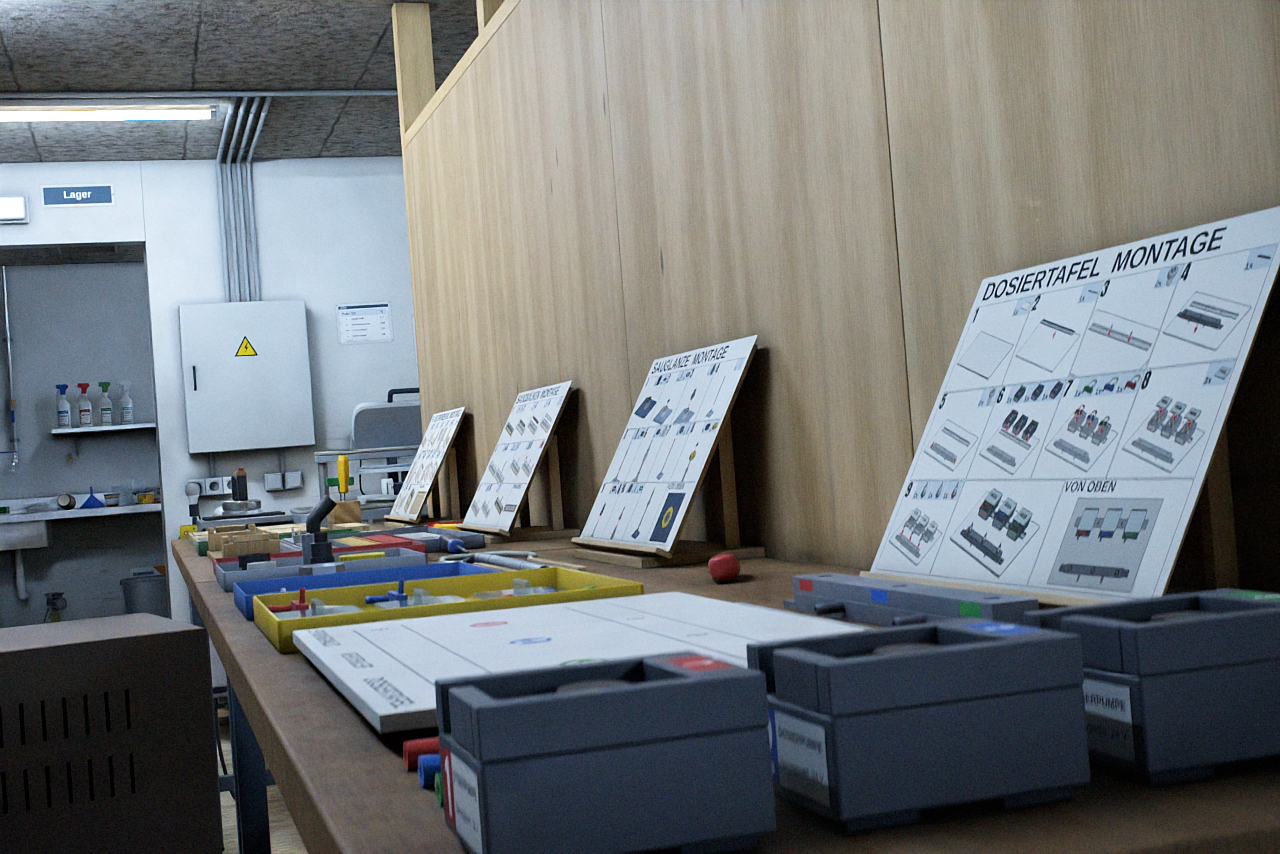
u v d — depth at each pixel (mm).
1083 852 547
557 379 3028
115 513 8543
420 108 4479
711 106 2150
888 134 1666
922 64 1582
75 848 1917
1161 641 632
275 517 4500
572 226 2855
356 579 1935
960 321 1544
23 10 4293
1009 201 1444
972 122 1497
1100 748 657
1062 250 1368
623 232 2566
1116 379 1179
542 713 558
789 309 1942
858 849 574
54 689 1915
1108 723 650
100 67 4932
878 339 1716
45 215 6273
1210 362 1078
